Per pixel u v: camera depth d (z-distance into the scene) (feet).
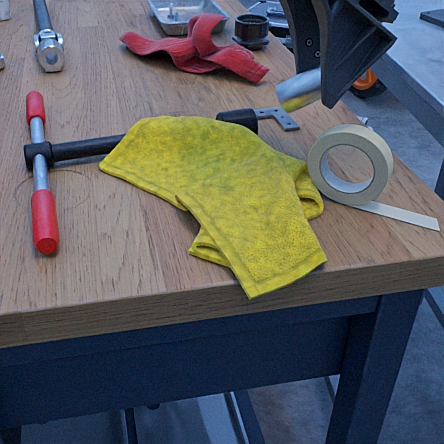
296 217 1.619
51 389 1.989
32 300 1.463
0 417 2.020
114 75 2.780
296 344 2.099
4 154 2.118
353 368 2.089
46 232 1.577
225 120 2.092
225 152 1.954
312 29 1.712
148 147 2.029
